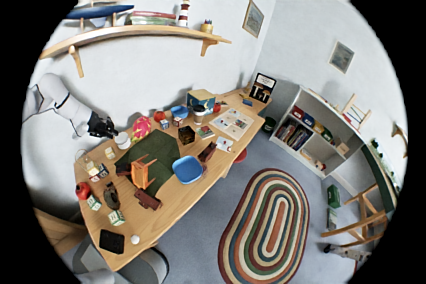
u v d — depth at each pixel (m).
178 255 0.494
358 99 0.628
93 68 0.229
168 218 0.293
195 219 0.706
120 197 0.288
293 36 0.836
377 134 0.509
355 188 0.933
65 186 0.257
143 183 0.299
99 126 0.273
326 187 1.080
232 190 0.927
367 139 0.663
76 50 0.111
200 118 0.598
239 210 0.803
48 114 0.125
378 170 0.310
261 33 0.954
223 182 0.968
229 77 1.086
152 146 0.472
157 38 0.365
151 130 0.539
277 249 0.573
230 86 1.220
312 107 1.146
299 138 1.238
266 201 0.886
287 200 0.909
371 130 0.583
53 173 0.183
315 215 0.790
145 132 0.467
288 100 1.353
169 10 0.288
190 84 0.748
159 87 0.568
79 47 0.130
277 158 1.305
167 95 0.651
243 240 0.630
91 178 0.257
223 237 0.635
